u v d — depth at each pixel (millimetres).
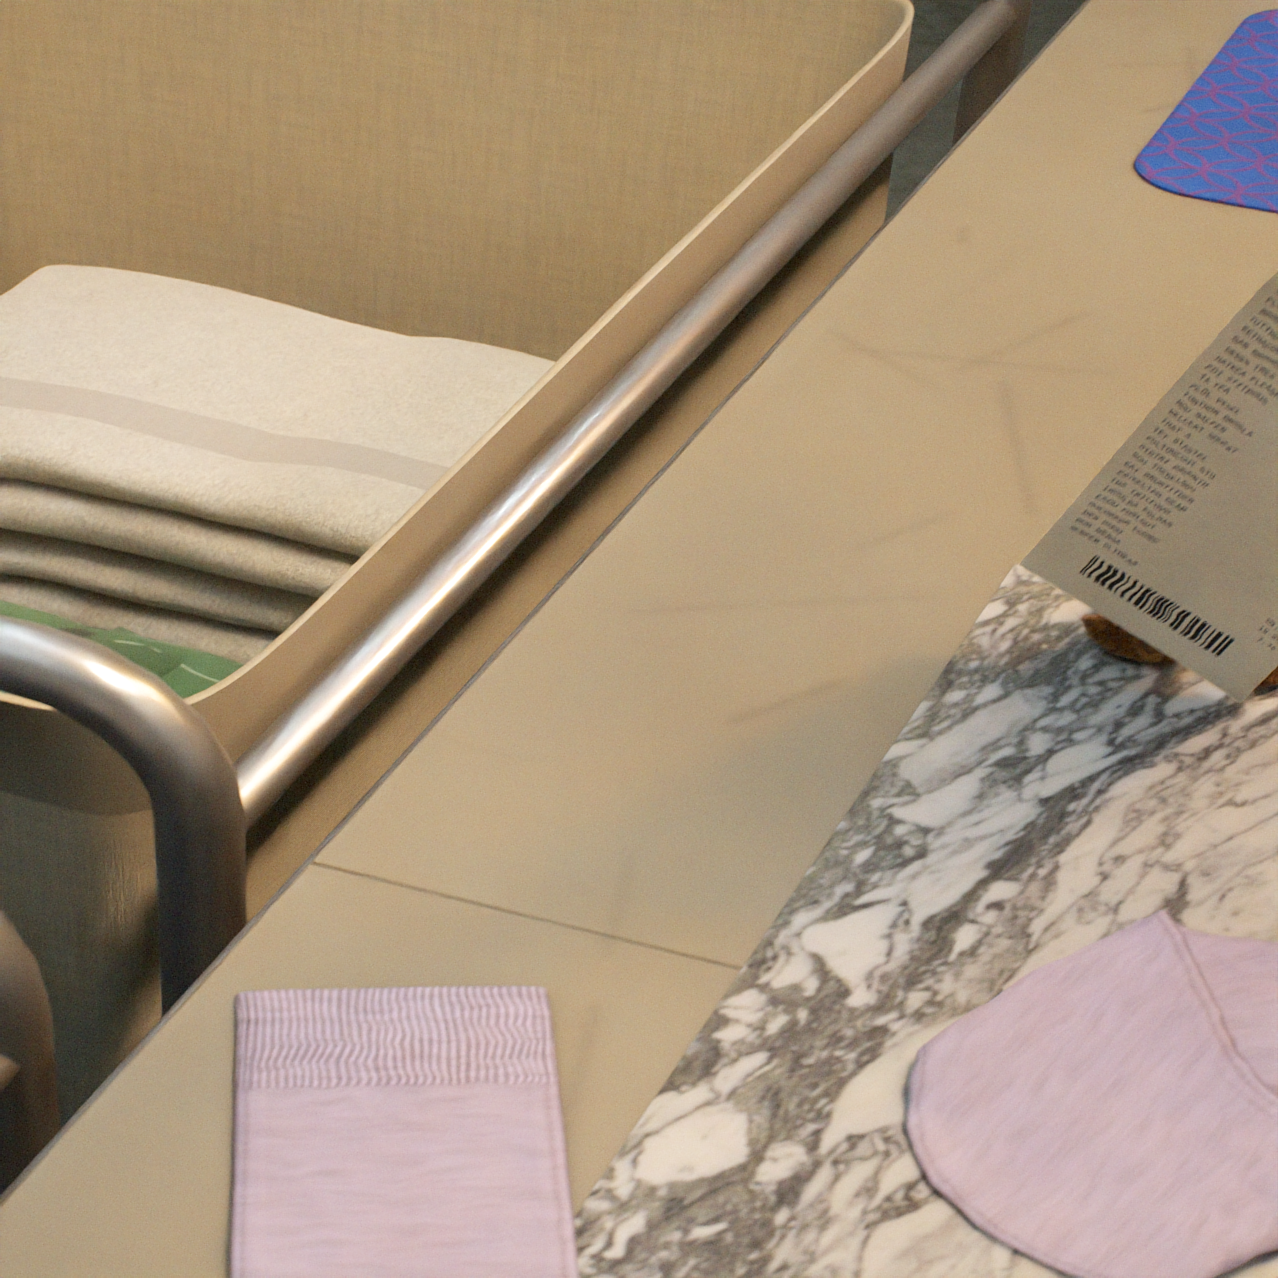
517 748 909
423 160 1649
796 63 1538
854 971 829
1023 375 1115
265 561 1466
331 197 1686
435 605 1035
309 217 1699
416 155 1648
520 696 931
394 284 1708
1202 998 807
